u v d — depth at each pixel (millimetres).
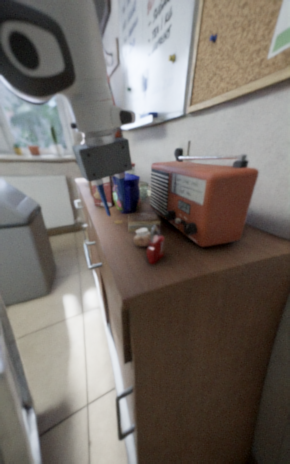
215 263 351
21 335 1170
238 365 499
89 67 326
